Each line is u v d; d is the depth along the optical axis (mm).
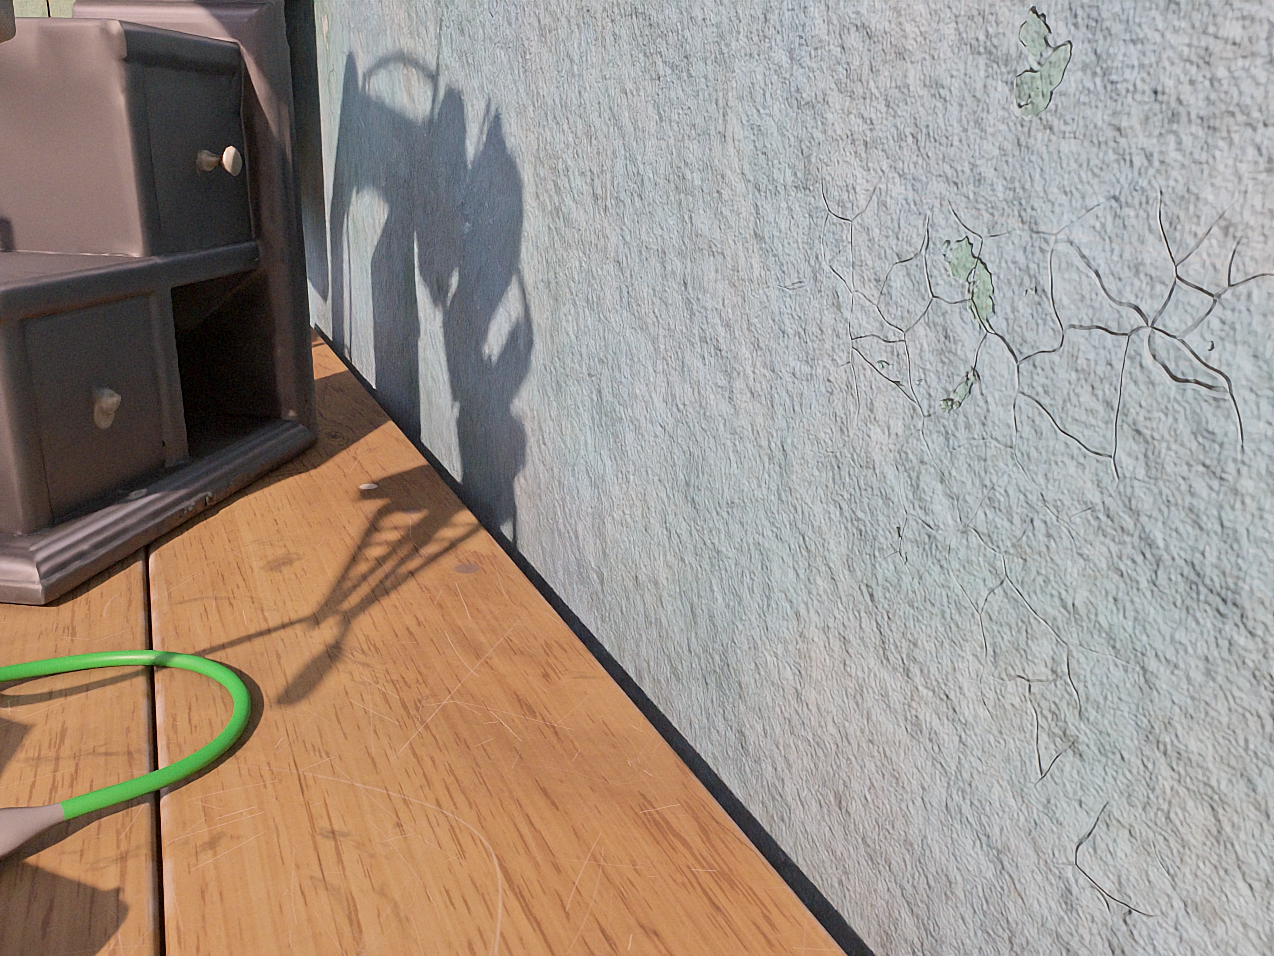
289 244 574
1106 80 191
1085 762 210
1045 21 202
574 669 375
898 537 256
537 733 335
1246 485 174
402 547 476
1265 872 178
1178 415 184
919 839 260
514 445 529
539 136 455
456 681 364
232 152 514
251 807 294
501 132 501
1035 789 223
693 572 359
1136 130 186
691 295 341
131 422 477
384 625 402
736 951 249
